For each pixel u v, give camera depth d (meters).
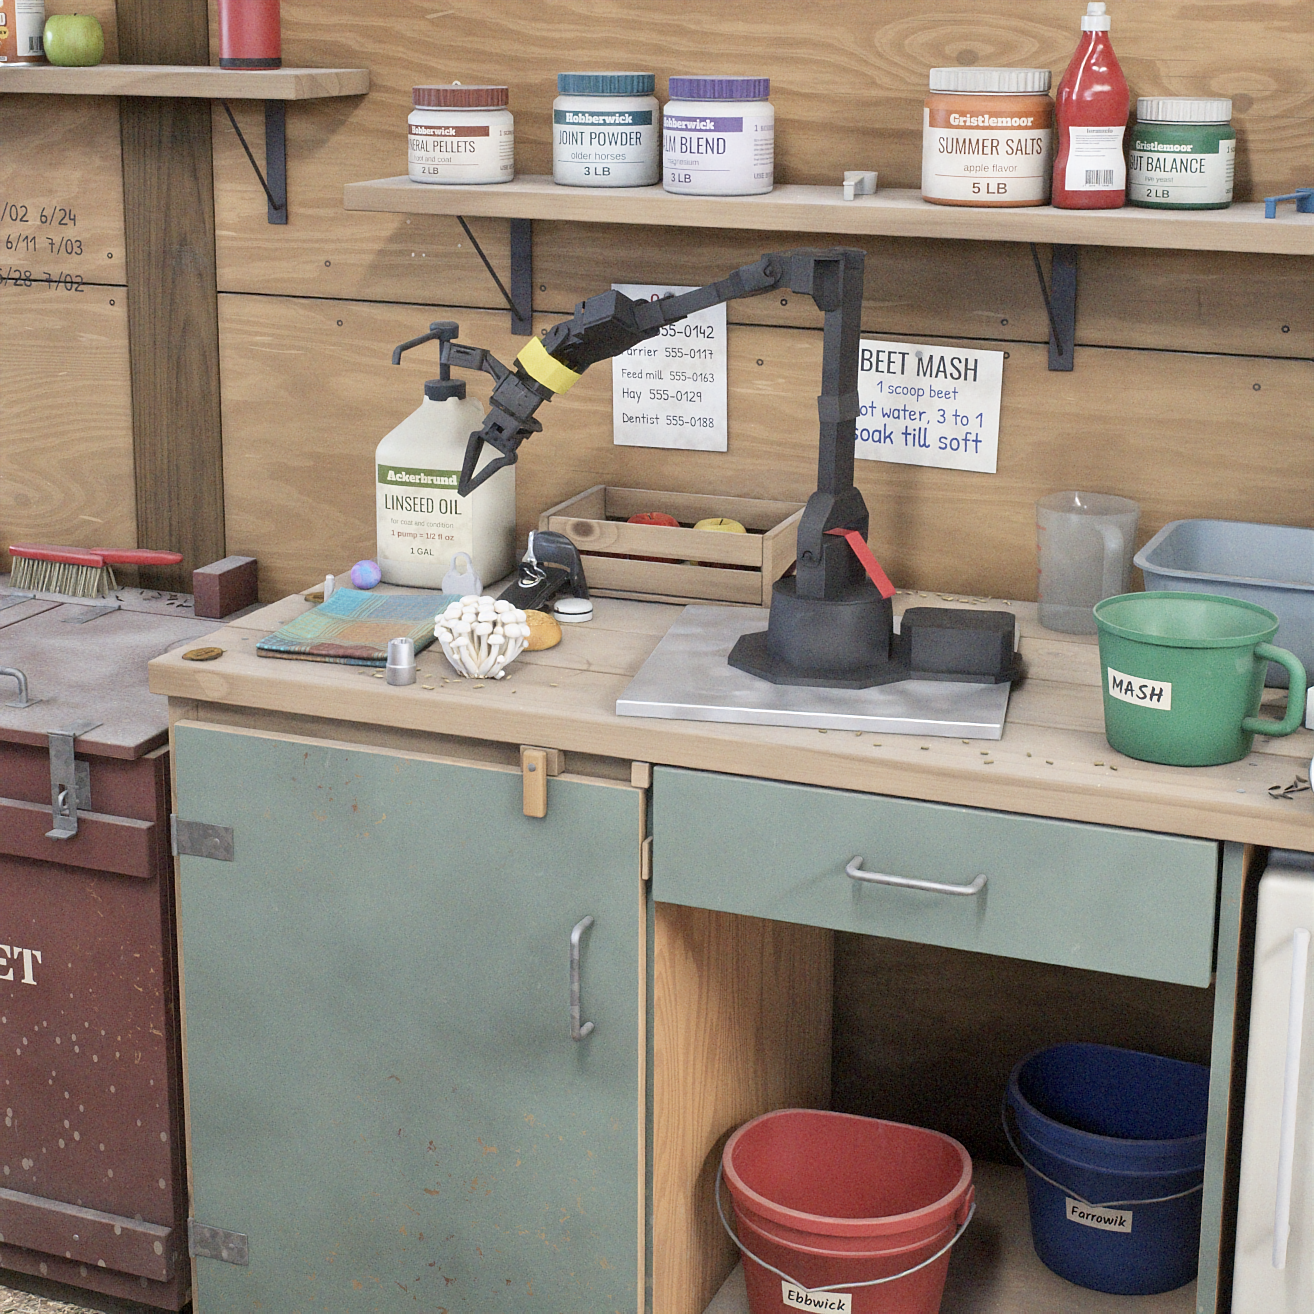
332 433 3.064
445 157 2.707
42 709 2.680
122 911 2.631
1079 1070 2.770
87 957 2.663
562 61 2.843
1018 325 2.692
